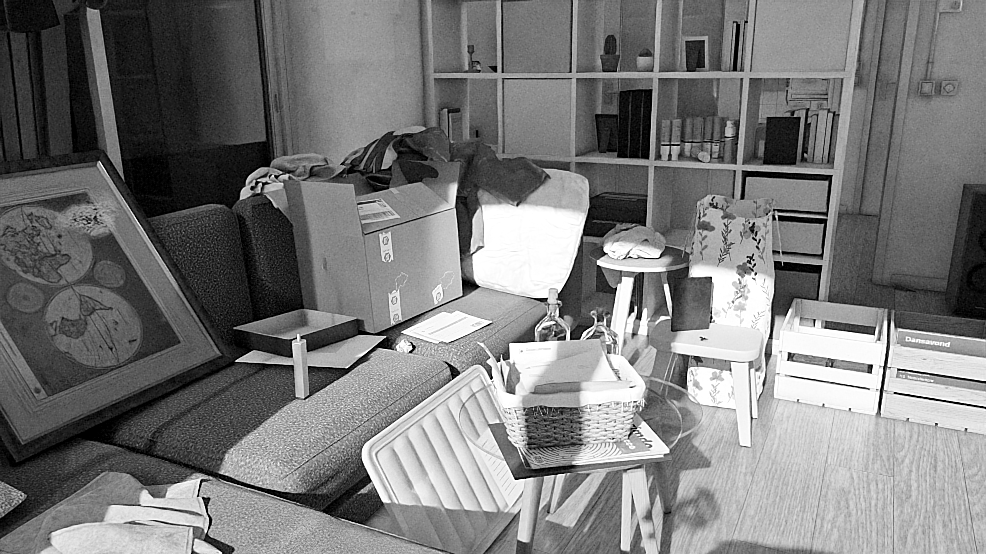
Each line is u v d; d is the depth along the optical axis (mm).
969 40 3799
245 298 2454
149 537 1276
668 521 2096
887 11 5752
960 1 3756
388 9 4824
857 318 3061
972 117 3876
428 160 2840
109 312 1914
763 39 2986
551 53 3371
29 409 1661
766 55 2996
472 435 2088
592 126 3611
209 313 2306
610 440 1530
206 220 2300
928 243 4114
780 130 3082
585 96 3481
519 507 2145
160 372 1932
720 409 2766
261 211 2499
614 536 2032
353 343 2241
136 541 1262
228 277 2376
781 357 2817
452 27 3775
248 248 2488
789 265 3444
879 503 2170
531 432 1501
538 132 3521
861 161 6084
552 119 3473
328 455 1686
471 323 2421
